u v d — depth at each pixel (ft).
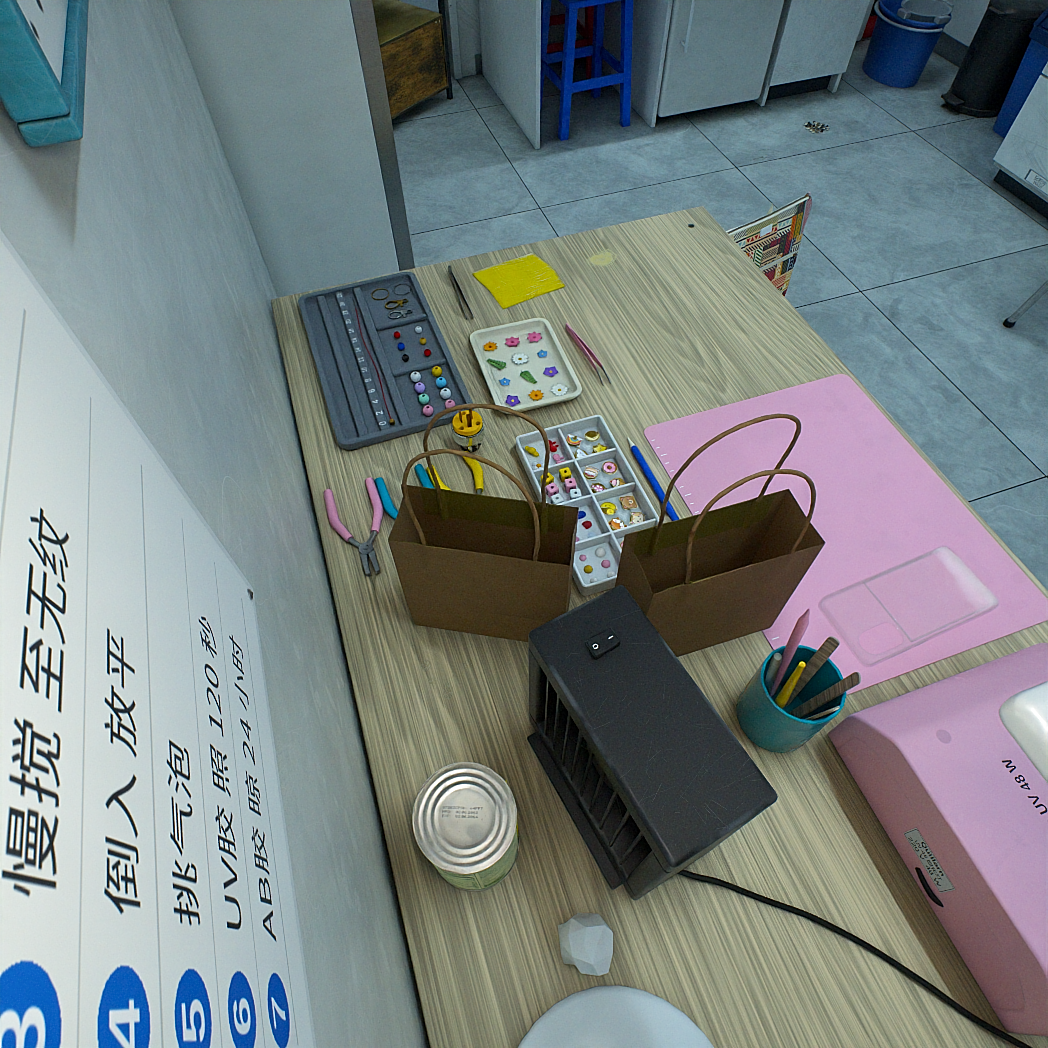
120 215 1.095
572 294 3.185
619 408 2.768
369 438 2.634
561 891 1.788
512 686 2.107
